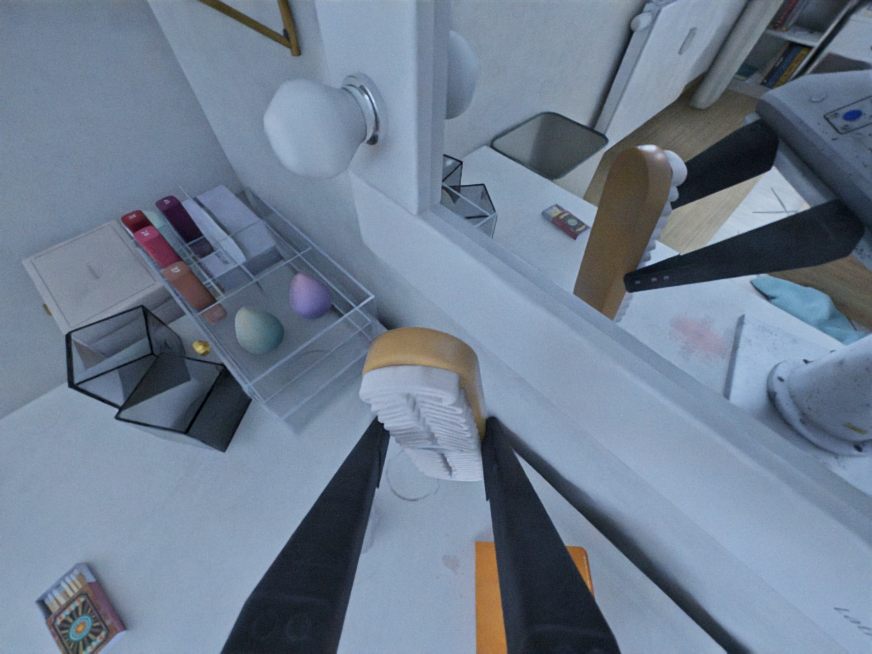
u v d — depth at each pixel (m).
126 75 0.500
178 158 0.607
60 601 0.311
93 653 0.290
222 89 0.462
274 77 0.338
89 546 0.340
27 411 0.409
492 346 0.245
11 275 0.547
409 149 0.184
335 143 0.163
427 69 0.155
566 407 0.222
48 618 0.301
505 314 0.210
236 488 0.371
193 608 0.317
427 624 0.315
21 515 0.352
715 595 0.311
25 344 0.618
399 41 0.146
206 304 0.335
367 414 0.419
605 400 0.188
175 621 0.311
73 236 0.571
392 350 0.121
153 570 0.331
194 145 0.612
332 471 0.383
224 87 0.452
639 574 0.340
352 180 0.251
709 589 0.312
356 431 0.407
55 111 0.473
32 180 0.498
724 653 0.310
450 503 0.369
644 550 0.360
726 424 0.152
